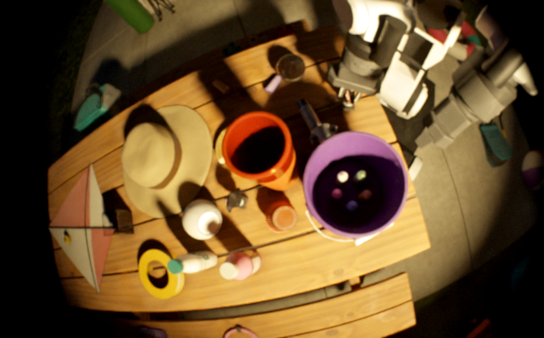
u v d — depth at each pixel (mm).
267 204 620
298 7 1604
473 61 204
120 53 1957
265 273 589
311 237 585
